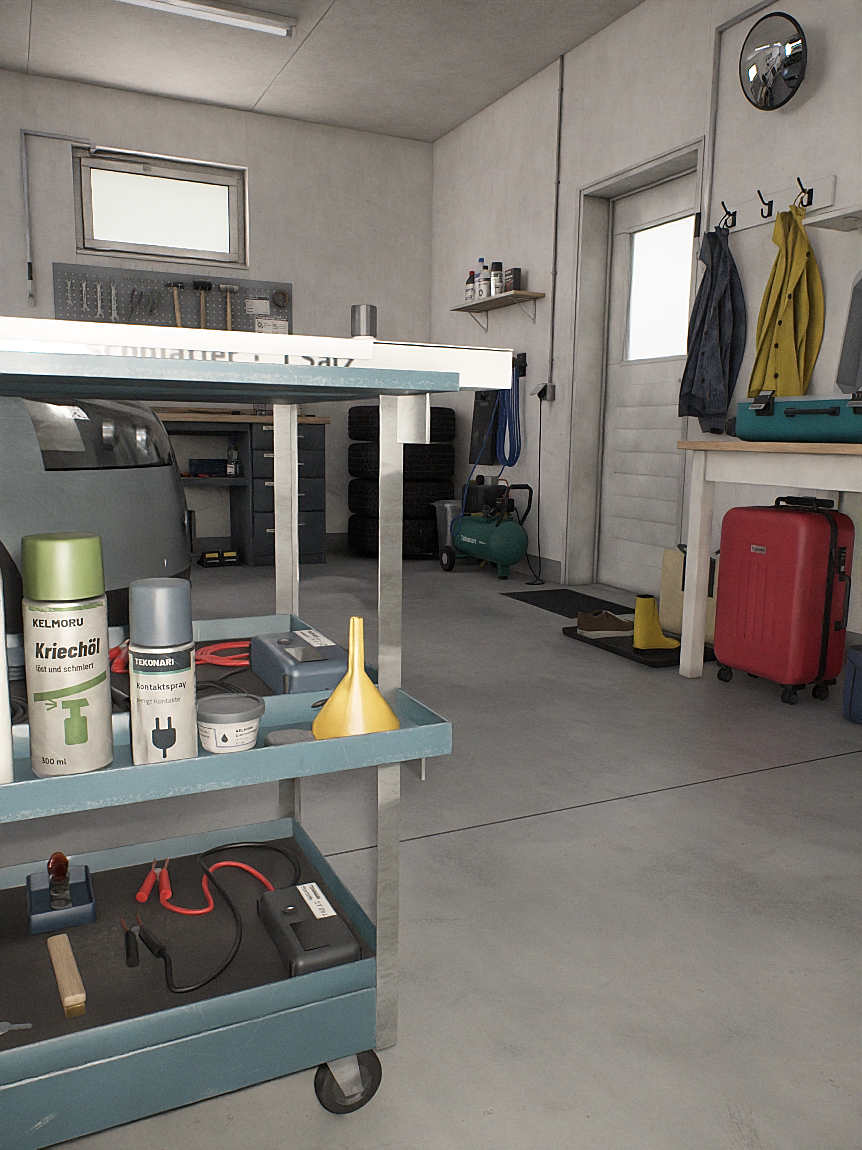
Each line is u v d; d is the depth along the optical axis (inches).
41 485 71.85
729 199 139.80
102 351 26.51
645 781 81.03
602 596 175.01
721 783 80.83
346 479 236.03
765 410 102.30
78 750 28.74
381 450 34.75
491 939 55.22
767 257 133.55
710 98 142.28
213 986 38.01
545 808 74.80
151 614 27.71
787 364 124.07
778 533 103.74
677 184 160.38
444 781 80.29
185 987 37.48
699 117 144.71
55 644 28.00
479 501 194.60
